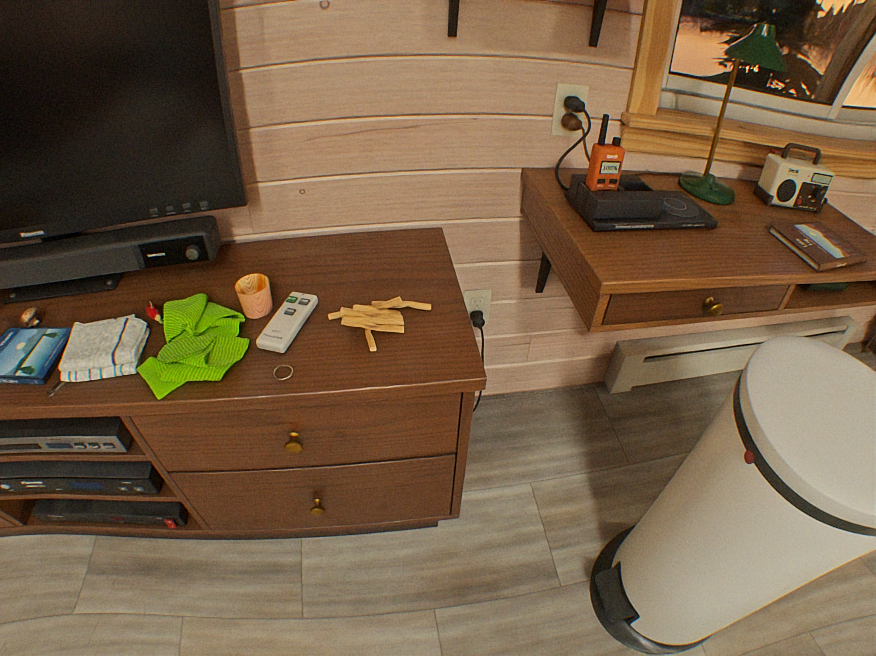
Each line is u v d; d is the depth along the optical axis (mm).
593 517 1163
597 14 748
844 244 801
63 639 826
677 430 1374
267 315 792
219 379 673
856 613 907
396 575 1042
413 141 906
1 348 681
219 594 961
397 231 1006
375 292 846
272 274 882
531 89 863
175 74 620
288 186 926
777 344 650
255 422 716
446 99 857
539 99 879
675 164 1013
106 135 654
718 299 748
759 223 865
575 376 1476
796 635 874
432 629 945
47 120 611
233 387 669
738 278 705
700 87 952
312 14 706
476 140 923
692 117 952
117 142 668
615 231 784
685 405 1450
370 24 738
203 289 844
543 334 1326
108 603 894
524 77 844
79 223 747
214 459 769
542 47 805
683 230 806
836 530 469
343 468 834
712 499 641
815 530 486
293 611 954
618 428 1383
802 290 857
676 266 712
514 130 919
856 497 443
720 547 629
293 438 741
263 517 928
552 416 1416
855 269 760
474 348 747
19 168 649
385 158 922
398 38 763
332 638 914
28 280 759
